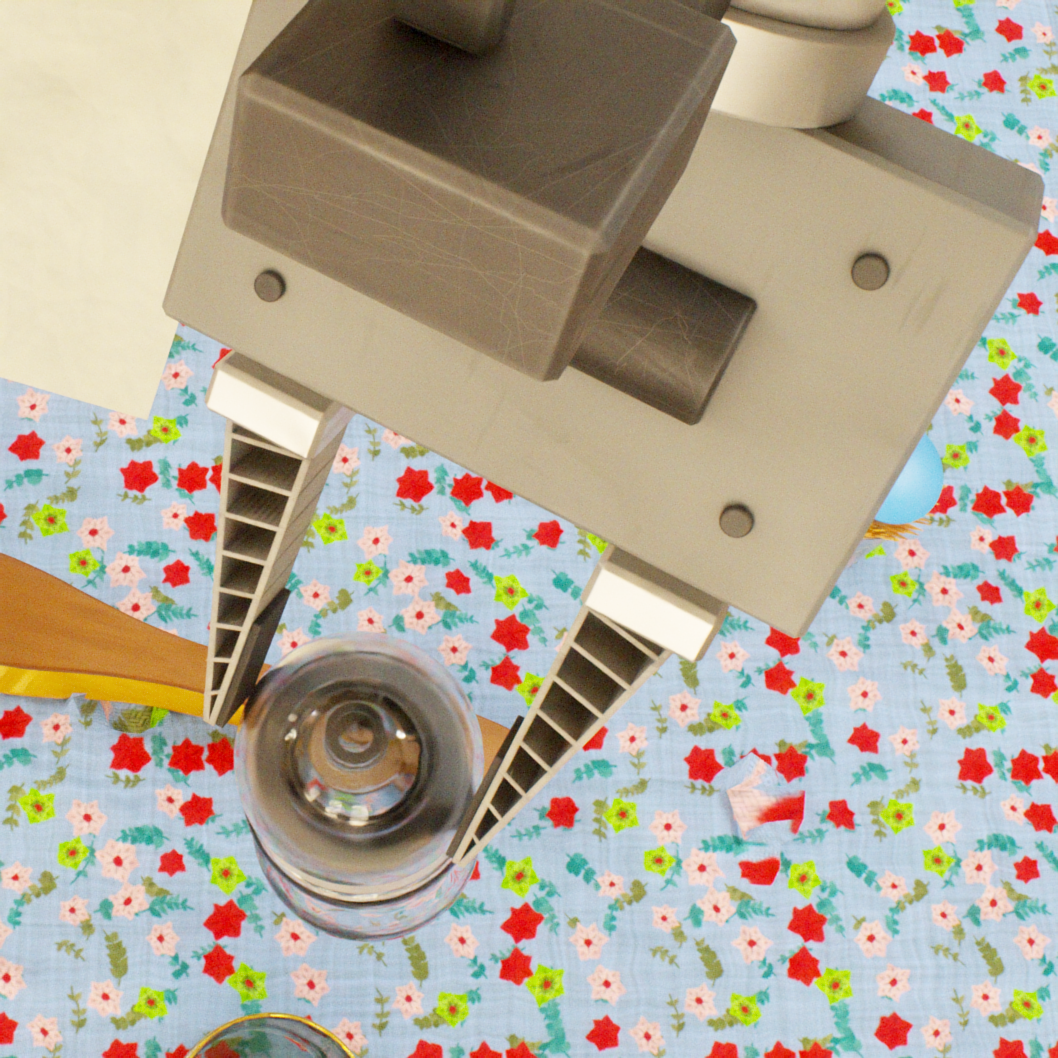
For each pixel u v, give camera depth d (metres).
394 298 0.190
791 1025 0.758
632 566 0.338
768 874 0.777
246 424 0.360
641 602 0.336
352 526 0.823
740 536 0.317
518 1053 0.747
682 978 0.762
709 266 0.301
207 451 0.832
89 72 0.895
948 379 0.290
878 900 0.778
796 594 0.318
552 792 0.786
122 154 0.881
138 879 0.763
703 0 0.215
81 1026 0.741
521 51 0.186
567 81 0.184
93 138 0.883
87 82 0.893
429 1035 0.748
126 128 0.886
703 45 0.190
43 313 0.850
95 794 0.773
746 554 0.320
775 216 0.292
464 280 0.183
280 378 0.359
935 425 0.858
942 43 0.936
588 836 0.781
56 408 0.834
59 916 0.756
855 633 0.820
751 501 0.315
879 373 0.295
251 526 0.391
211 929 0.758
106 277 0.858
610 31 0.190
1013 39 0.940
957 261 0.281
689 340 0.297
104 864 0.764
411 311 0.190
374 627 0.807
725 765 0.795
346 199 0.184
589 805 0.785
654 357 0.300
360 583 0.814
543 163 0.176
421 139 0.177
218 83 0.897
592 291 0.177
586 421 0.323
